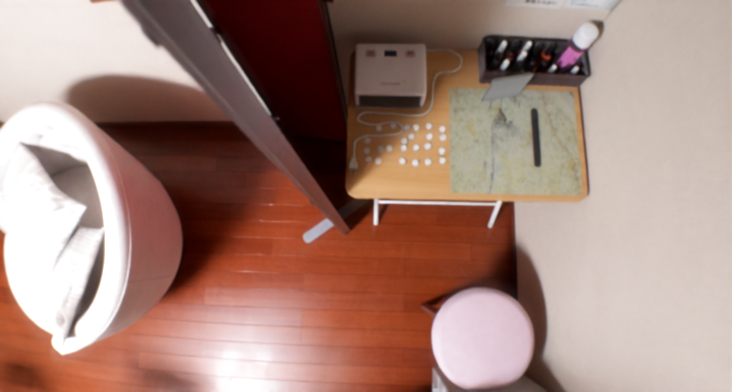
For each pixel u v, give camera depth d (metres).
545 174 1.080
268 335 1.695
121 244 1.076
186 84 1.457
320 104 1.429
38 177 1.216
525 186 1.075
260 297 1.726
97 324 1.116
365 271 1.735
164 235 1.358
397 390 1.640
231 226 1.788
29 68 1.285
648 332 0.800
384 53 1.066
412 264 1.735
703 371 0.625
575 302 1.147
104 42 1.153
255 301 1.723
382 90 1.047
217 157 1.850
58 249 1.252
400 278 1.725
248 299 1.726
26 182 1.222
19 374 1.679
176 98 1.582
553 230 1.322
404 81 1.050
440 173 1.090
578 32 0.976
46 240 1.237
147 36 0.261
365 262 1.742
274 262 1.753
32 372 1.680
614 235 0.956
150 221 1.246
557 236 1.290
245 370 1.670
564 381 1.182
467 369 1.228
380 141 1.112
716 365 0.595
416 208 1.780
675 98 0.732
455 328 1.252
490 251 1.737
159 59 1.270
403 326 1.688
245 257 1.760
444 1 0.972
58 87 1.452
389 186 1.088
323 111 1.491
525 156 1.091
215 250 1.769
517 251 1.671
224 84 0.353
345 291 1.721
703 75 0.650
